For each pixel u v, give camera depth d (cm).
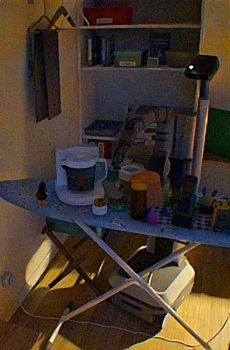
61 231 211.5
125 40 277.9
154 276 205.9
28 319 213.6
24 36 185.1
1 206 189.0
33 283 241.0
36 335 146.3
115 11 237.4
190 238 126.8
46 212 149.4
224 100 267.4
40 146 224.1
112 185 167.9
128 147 148.1
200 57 153.1
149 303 194.1
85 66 267.4
